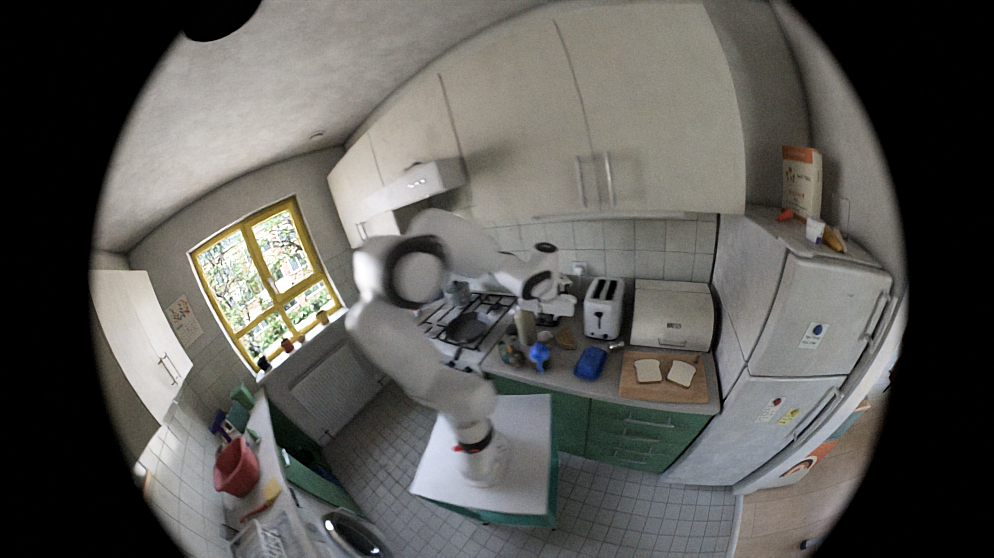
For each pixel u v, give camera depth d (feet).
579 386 2.534
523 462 1.932
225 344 2.895
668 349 2.518
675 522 1.895
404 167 3.267
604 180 2.030
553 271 2.133
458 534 2.865
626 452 2.838
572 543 2.339
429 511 3.374
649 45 0.975
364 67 2.213
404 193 2.902
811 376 0.667
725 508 1.502
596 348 2.758
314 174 4.730
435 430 2.490
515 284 2.054
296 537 0.885
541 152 2.199
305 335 4.867
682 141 1.388
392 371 1.185
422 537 2.791
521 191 2.578
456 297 4.707
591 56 1.331
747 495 1.378
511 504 1.547
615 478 3.265
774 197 1.420
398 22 1.455
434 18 1.602
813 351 0.629
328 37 1.129
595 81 1.485
